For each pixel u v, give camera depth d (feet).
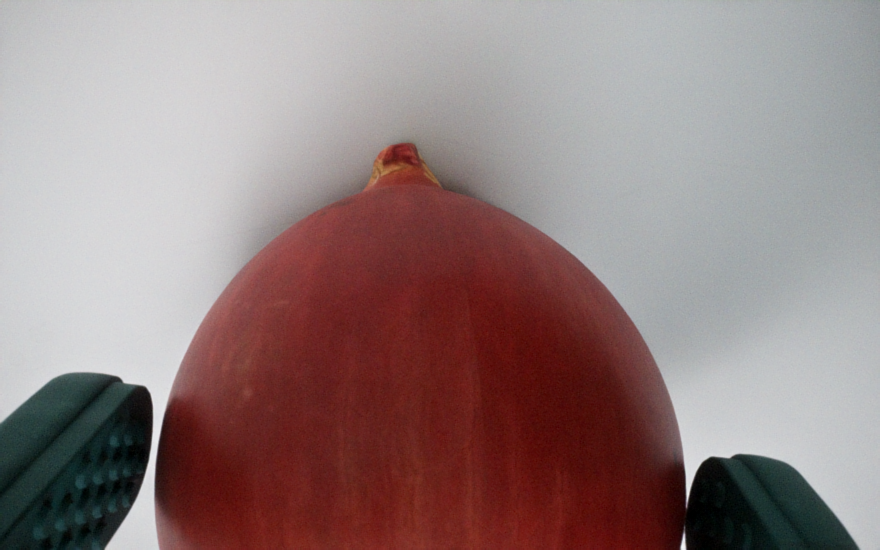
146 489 0.500
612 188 0.444
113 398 0.291
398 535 0.236
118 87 0.435
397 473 0.240
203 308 0.467
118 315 0.470
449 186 0.446
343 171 0.445
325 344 0.263
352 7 0.422
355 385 0.252
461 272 0.278
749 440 0.483
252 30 0.426
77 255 0.460
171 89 0.435
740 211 0.447
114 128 0.441
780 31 0.421
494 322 0.265
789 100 0.430
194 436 0.277
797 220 0.447
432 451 0.241
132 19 0.425
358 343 0.260
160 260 0.460
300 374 0.260
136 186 0.449
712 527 0.308
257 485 0.252
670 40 0.423
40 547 0.234
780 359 0.469
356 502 0.239
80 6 0.424
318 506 0.242
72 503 0.248
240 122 0.439
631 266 0.456
